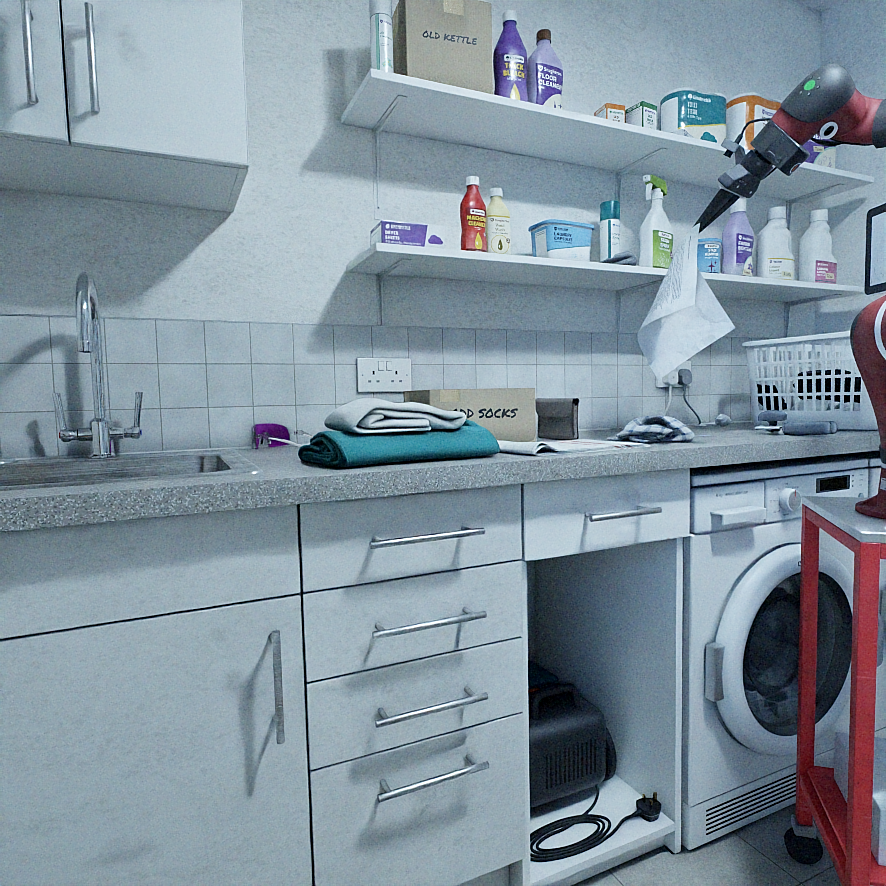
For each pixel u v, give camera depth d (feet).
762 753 4.470
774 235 6.419
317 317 4.895
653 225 5.615
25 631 2.562
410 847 3.389
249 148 4.606
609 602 4.876
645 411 6.366
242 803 2.985
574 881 4.109
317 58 4.779
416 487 3.136
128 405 4.339
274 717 3.004
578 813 4.464
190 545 2.816
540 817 4.431
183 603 2.818
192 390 4.511
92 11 3.196
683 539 4.243
